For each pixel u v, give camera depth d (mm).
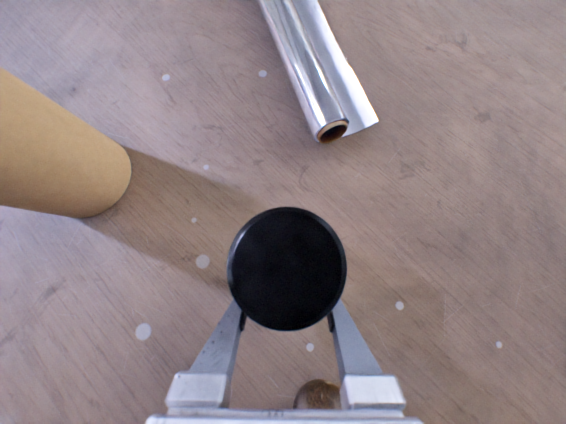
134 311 171
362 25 242
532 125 215
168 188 195
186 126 210
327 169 201
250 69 226
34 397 156
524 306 175
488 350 167
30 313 169
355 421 70
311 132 210
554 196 198
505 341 169
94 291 174
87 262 179
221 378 88
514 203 196
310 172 200
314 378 162
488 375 163
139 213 189
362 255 183
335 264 104
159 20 241
